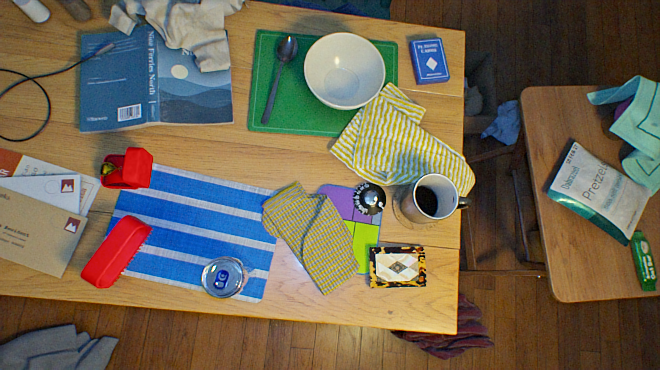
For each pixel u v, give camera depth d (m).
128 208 0.686
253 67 0.764
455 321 0.699
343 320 0.682
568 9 1.754
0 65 0.719
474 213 1.517
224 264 0.533
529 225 1.527
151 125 0.700
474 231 1.502
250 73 0.761
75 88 0.723
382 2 1.132
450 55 0.810
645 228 0.855
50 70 0.726
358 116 0.752
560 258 0.823
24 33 0.736
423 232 0.728
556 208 0.845
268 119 0.737
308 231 0.683
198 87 0.731
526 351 1.426
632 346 1.466
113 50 0.726
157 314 1.338
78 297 0.651
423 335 1.331
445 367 1.389
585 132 0.890
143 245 0.675
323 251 0.686
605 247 0.837
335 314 0.683
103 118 0.700
